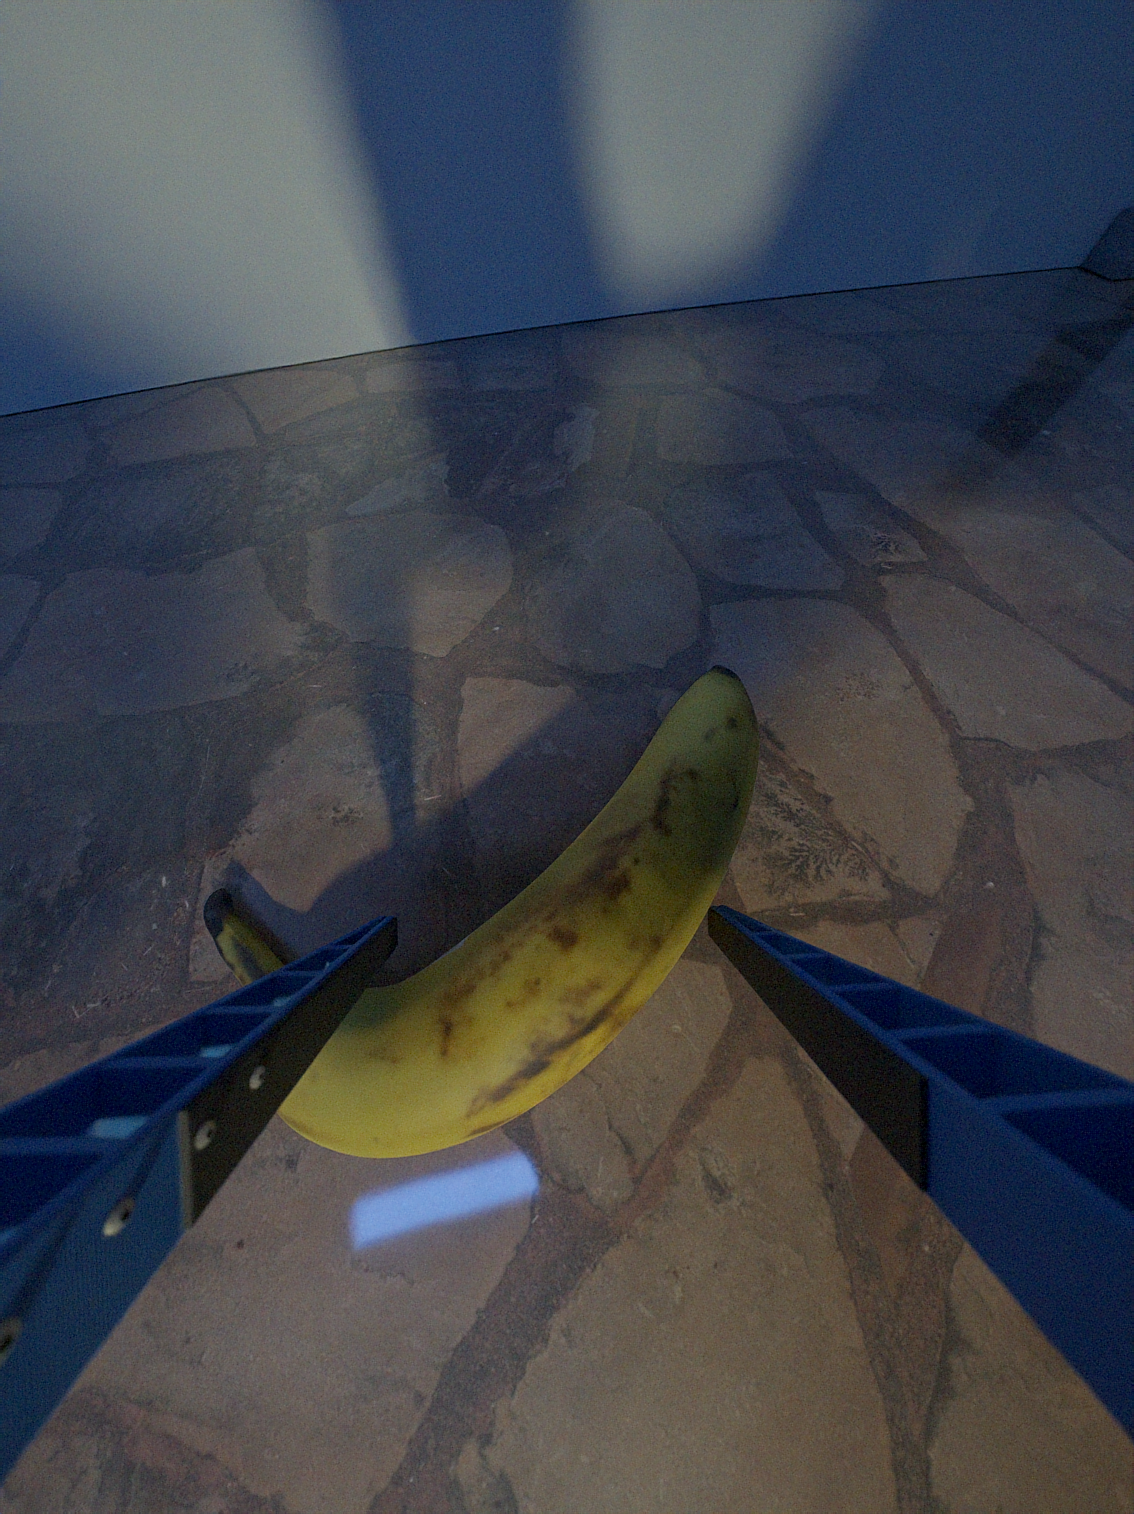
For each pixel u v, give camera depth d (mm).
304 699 165
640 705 160
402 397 271
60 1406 84
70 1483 79
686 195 272
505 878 133
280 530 212
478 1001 86
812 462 229
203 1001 118
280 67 199
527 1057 83
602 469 229
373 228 252
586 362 288
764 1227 95
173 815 144
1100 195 322
